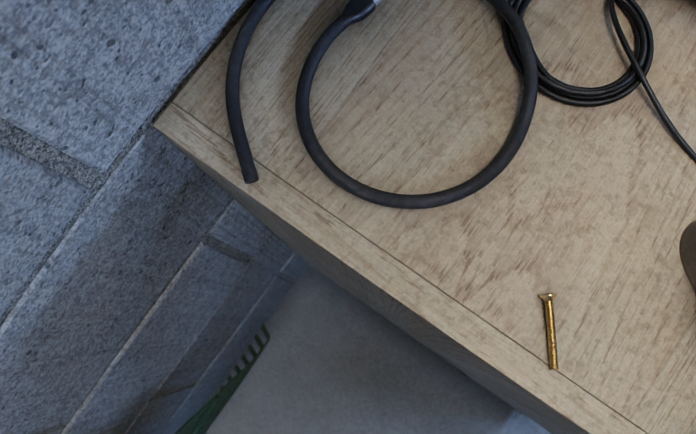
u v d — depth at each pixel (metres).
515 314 0.321
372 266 0.327
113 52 0.270
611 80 0.342
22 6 0.203
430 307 0.323
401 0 0.352
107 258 0.404
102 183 0.341
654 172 0.333
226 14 0.339
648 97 0.340
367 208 0.332
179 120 0.343
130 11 0.262
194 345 0.786
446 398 1.181
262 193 0.334
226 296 0.778
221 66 0.348
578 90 0.334
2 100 0.225
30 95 0.238
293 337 1.207
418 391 1.185
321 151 0.330
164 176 0.407
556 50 0.346
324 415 1.180
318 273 1.227
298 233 0.359
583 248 0.326
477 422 1.172
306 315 1.213
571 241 0.327
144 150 0.360
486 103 0.341
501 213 0.330
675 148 0.335
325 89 0.344
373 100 0.342
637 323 0.319
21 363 0.376
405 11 0.351
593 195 0.331
